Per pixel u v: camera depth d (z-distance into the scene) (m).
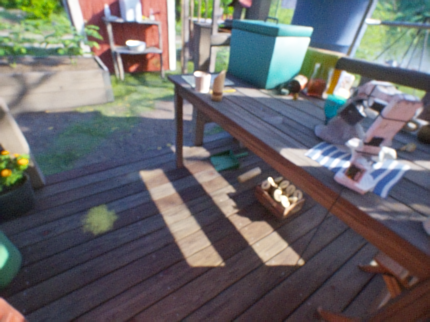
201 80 1.133
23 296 0.972
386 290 0.948
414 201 0.589
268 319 0.971
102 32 3.376
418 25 1.291
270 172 1.861
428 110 2.428
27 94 2.296
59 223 1.281
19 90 2.245
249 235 1.324
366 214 0.538
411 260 0.518
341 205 0.630
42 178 1.497
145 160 1.851
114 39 3.509
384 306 0.619
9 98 2.238
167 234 1.282
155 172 1.734
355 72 1.249
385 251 0.561
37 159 1.742
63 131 2.123
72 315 0.927
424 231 0.507
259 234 1.336
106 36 3.431
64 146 1.917
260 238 1.316
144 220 1.349
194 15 10.667
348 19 1.532
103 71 2.557
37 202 1.394
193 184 1.657
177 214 1.409
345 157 0.745
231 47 1.453
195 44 1.620
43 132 2.074
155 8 3.589
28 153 1.357
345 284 1.129
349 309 1.036
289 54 1.251
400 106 0.504
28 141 1.935
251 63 1.336
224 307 0.994
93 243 1.196
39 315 0.921
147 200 1.485
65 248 1.160
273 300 1.036
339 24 1.550
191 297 1.016
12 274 1.016
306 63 1.474
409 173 0.698
